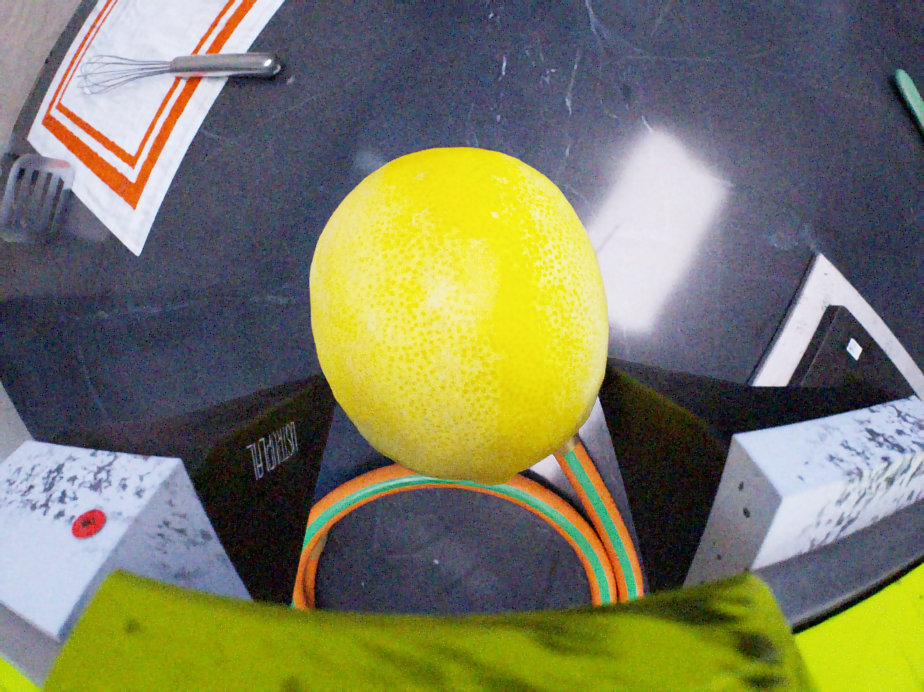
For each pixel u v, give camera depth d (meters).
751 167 0.230
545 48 0.243
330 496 0.259
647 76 0.235
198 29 0.277
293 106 0.271
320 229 0.277
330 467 0.292
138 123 0.294
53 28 0.293
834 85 0.208
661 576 0.059
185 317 0.300
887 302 0.219
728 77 0.225
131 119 0.295
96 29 0.299
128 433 0.054
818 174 0.221
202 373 0.302
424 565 0.289
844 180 0.217
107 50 0.297
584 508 0.269
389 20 0.255
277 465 0.070
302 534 0.076
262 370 0.293
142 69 0.290
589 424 0.263
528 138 0.252
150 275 0.303
